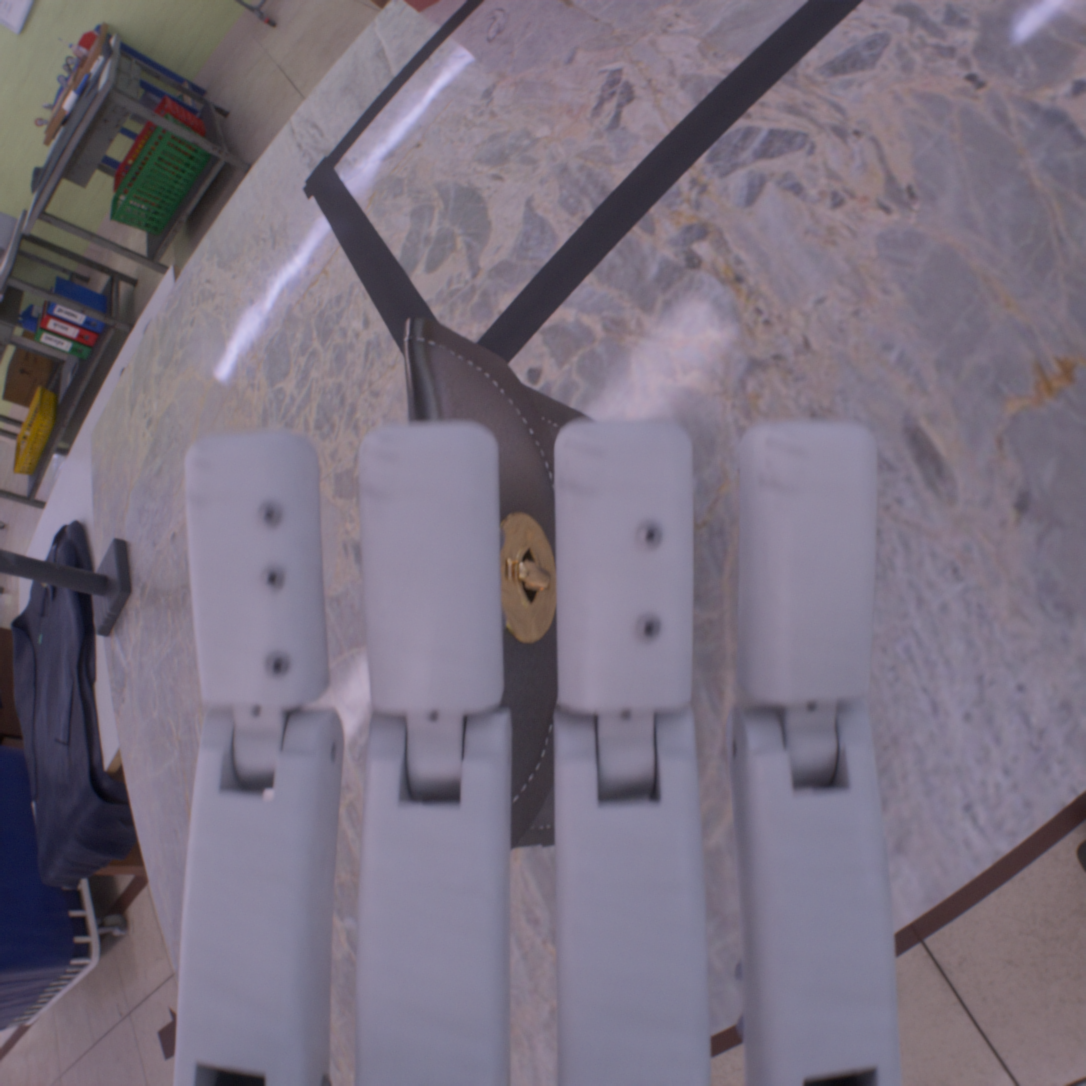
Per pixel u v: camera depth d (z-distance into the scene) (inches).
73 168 98.41
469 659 2.92
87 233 104.31
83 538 68.17
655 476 2.84
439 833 2.78
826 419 8.96
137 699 19.25
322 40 112.62
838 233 9.34
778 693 2.93
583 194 12.58
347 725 13.13
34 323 168.81
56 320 118.05
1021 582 7.09
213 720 3.08
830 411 8.95
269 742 3.03
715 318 10.30
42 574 19.57
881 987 2.39
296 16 130.73
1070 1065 25.34
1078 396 6.99
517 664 7.21
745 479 3.07
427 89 17.28
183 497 19.79
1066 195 7.33
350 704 13.20
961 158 8.33
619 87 12.75
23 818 79.79
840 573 2.87
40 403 132.33
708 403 10.07
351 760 12.86
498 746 3.02
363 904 2.66
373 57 20.29
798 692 2.92
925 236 8.53
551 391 11.90
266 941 2.54
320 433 15.83
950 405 7.99
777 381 9.49
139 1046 76.45
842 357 8.98
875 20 9.53
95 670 59.83
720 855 8.49
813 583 2.87
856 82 9.57
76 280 180.54
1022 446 7.35
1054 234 7.39
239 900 2.62
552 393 11.88
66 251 123.99
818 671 2.91
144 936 79.02
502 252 13.52
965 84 8.41
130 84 99.79
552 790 7.78
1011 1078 26.58
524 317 12.69
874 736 7.74
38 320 122.58
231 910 2.59
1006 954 28.54
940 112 8.61
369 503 2.89
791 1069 2.25
